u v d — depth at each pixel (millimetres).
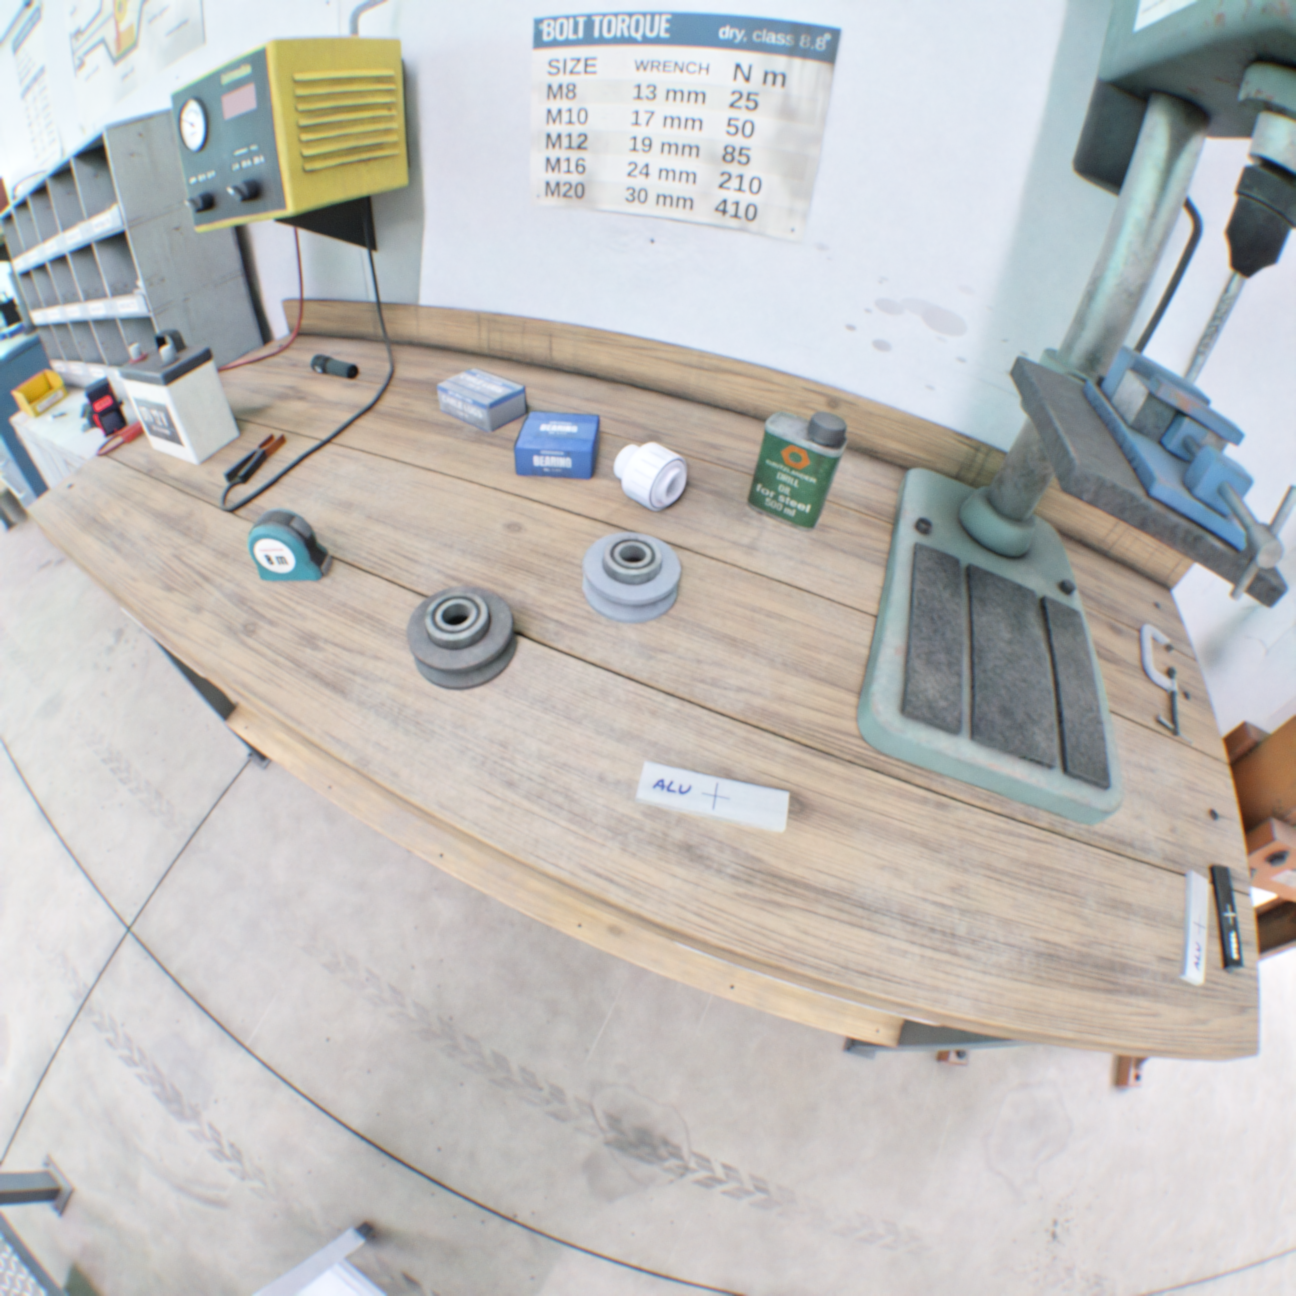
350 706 413
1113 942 304
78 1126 524
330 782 1037
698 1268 610
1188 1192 487
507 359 855
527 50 503
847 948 318
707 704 443
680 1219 687
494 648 424
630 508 602
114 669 1376
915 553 528
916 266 565
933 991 295
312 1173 653
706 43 442
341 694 419
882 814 385
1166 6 104
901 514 589
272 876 1074
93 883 942
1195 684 495
